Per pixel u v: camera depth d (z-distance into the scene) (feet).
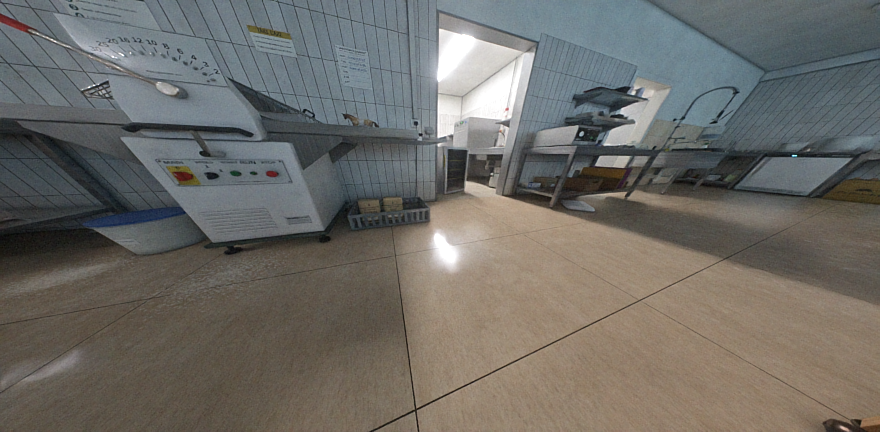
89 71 2.857
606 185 6.883
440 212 5.193
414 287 2.246
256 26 3.187
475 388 1.283
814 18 5.918
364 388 1.272
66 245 3.070
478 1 4.050
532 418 1.141
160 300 1.983
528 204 6.233
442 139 3.349
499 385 1.302
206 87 1.904
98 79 2.920
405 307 1.950
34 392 1.220
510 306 1.988
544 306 1.996
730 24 6.246
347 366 1.401
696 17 5.965
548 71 5.432
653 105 8.174
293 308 1.912
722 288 2.326
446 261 2.807
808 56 8.062
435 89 4.646
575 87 6.036
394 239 3.499
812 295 2.233
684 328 1.767
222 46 3.170
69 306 1.887
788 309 2.016
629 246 3.391
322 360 1.438
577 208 5.560
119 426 1.077
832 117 8.348
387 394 1.242
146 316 1.790
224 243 2.735
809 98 8.733
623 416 1.157
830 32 6.544
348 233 3.725
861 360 1.510
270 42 3.324
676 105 8.382
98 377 1.306
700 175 12.077
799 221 4.978
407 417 1.135
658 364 1.453
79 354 1.450
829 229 4.428
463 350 1.531
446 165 6.845
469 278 2.429
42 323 1.700
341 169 4.854
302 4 3.234
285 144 2.410
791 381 1.357
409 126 4.886
